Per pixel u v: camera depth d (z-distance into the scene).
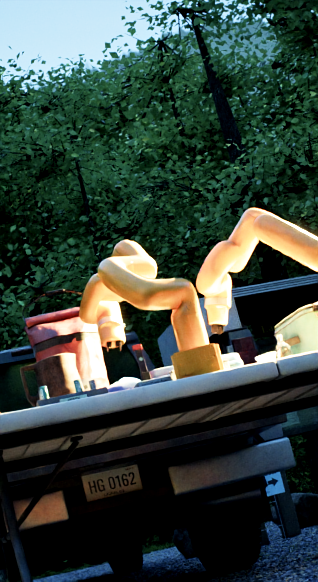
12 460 2.648
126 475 4.452
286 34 21.049
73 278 20.749
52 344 2.601
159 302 2.206
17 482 3.921
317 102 20.024
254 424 4.104
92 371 2.590
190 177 18.884
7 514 2.035
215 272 2.479
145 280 2.217
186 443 4.001
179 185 18.724
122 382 2.372
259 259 17.217
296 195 17.684
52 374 2.297
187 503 4.530
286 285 8.057
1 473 2.060
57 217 28.104
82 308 2.566
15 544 2.009
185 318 2.224
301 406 2.866
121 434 2.650
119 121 48.005
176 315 2.235
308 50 22.991
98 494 4.388
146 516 4.460
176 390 2.080
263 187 16.265
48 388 2.287
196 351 2.160
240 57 18.275
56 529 4.336
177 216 18.446
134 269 2.381
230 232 17.406
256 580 4.277
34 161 20.371
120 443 2.692
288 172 16.184
